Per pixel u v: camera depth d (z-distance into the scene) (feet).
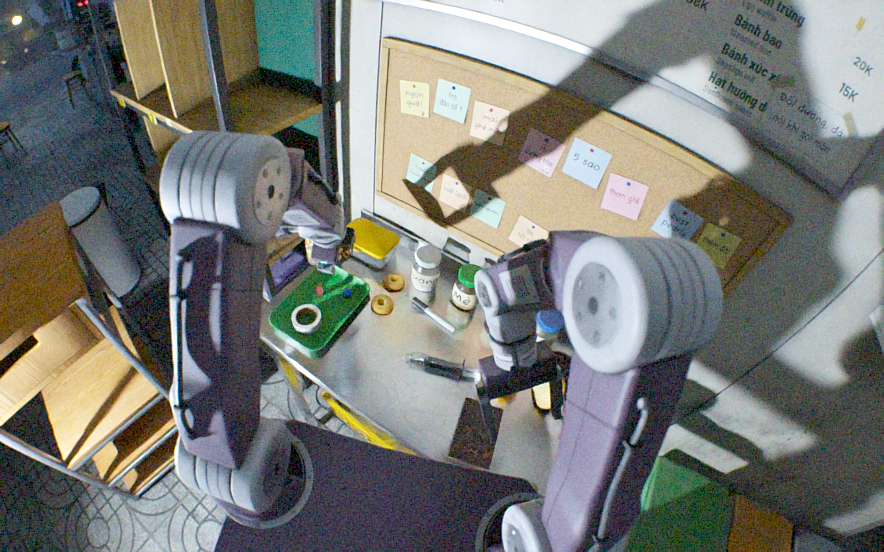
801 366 1.966
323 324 2.812
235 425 0.909
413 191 3.016
